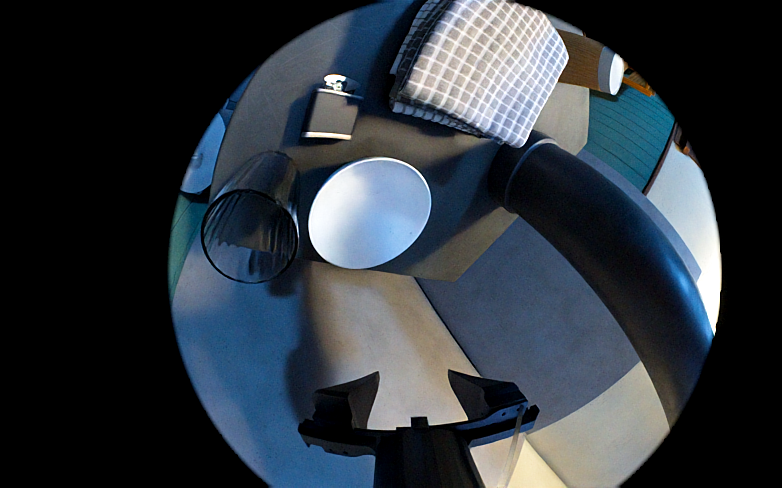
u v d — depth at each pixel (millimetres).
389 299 641
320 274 470
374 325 498
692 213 215
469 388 124
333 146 121
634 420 271
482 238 428
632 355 353
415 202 187
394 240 208
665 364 91
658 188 330
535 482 314
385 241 208
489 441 83
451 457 54
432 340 638
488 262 708
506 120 128
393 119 133
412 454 53
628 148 396
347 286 527
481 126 131
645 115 277
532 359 563
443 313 790
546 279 579
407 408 357
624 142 404
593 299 477
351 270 595
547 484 310
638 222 127
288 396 192
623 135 399
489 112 121
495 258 694
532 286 604
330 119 88
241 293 227
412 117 140
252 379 154
